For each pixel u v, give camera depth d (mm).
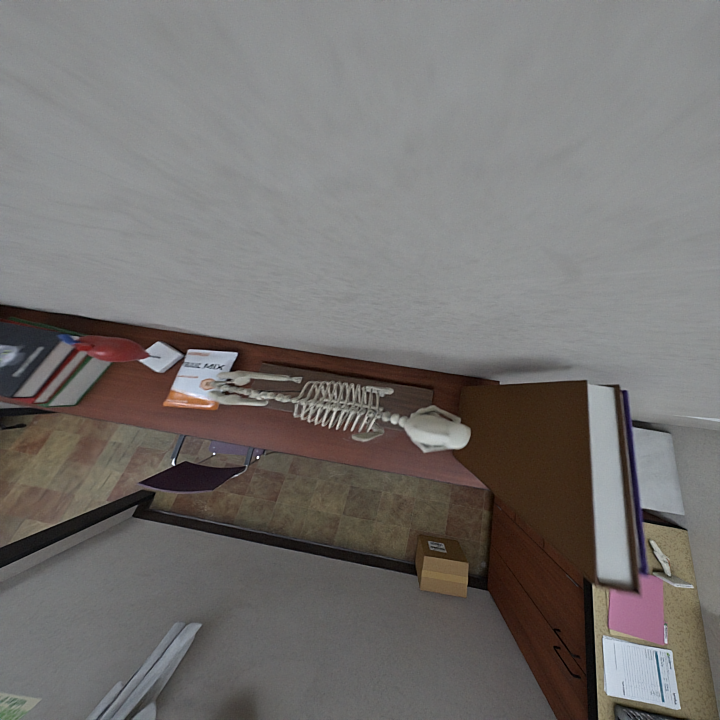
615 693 752
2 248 156
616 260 76
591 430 160
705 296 88
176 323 368
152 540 1418
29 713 696
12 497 1719
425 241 82
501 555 1394
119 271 165
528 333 158
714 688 758
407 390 415
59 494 1725
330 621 1105
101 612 991
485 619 1245
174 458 1215
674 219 59
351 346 322
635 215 59
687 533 906
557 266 84
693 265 73
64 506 1697
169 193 78
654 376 221
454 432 155
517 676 1000
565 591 960
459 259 89
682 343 134
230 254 114
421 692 894
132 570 1203
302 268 117
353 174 60
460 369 375
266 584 1245
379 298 139
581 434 161
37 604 983
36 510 1689
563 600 959
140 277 171
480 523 1647
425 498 1704
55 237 126
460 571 1385
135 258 137
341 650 992
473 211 66
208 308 233
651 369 198
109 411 419
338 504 1693
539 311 122
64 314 493
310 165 60
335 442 399
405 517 1662
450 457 389
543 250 77
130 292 219
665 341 135
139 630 948
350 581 1350
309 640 1011
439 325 171
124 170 71
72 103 54
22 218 111
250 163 62
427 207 67
